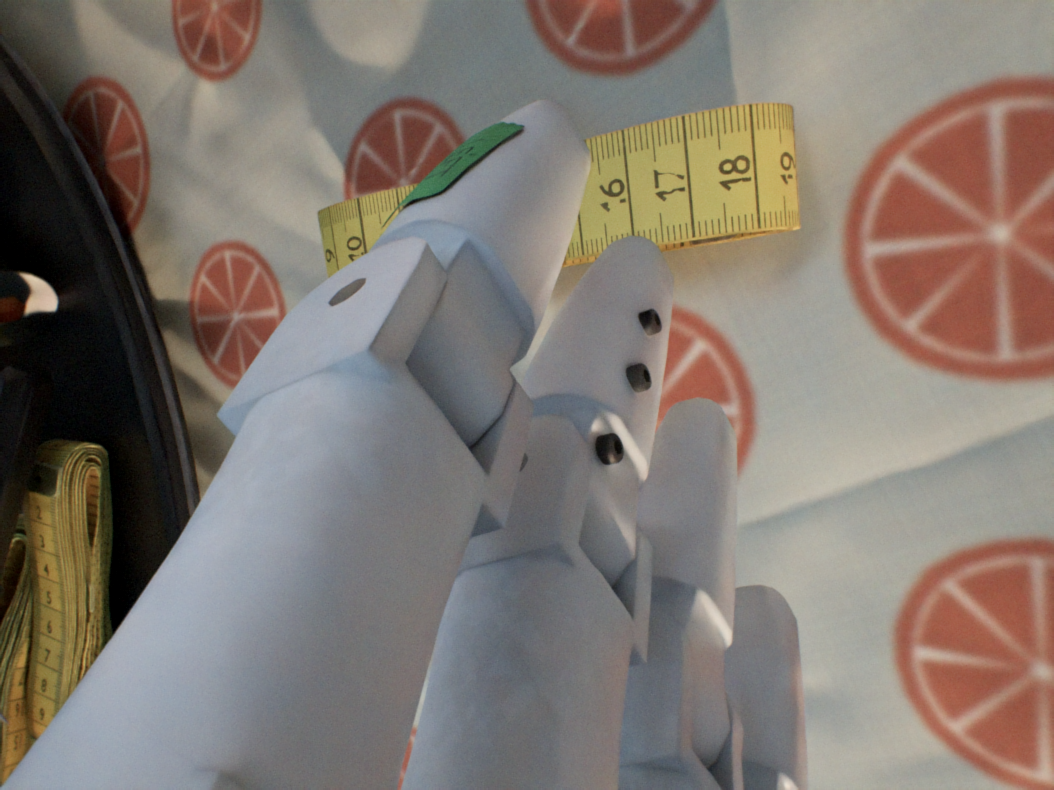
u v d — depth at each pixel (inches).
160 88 9.09
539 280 2.39
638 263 3.40
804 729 3.38
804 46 5.31
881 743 5.70
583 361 2.81
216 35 8.45
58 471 9.82
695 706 2.64
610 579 2.48
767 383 5.77
